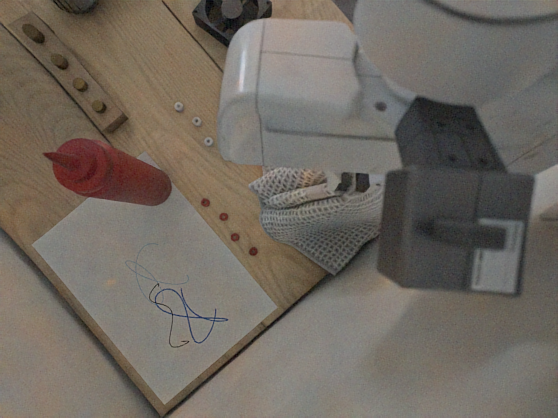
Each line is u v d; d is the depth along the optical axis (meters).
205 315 0.430
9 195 0.436
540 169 0.183
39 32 0.415
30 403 0.325
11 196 0.436
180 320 0.430
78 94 0.421
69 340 0.403
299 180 0.310
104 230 0.434
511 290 0.102
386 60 0.110
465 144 0.109
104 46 0.444
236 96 0.135
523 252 0.102
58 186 0.436
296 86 0.133
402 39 0.100
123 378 0.433
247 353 0.412
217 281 0.432
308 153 0.182
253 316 0.431
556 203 0.195
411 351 0.184
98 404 0.374
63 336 0.400
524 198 0.101
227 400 0.324
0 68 0.442
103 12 0.445
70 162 0.248
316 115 0.135
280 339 0.365
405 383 0.166
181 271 0.432
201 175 0.438
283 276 0.433
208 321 0.430
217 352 0.429
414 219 0.100
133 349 0.428
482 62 0.095
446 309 0.194
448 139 0.110
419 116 0.116
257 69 0.136
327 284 0.413
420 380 0.161
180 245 0.434
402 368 0.177
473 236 0.083
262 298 0.431
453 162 0.104
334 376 0.220
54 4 0.445
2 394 0.316
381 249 0.119
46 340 0.377
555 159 0.174
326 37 0.145
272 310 0.431
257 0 0.424
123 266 0.432
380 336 0.221
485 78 0.100
